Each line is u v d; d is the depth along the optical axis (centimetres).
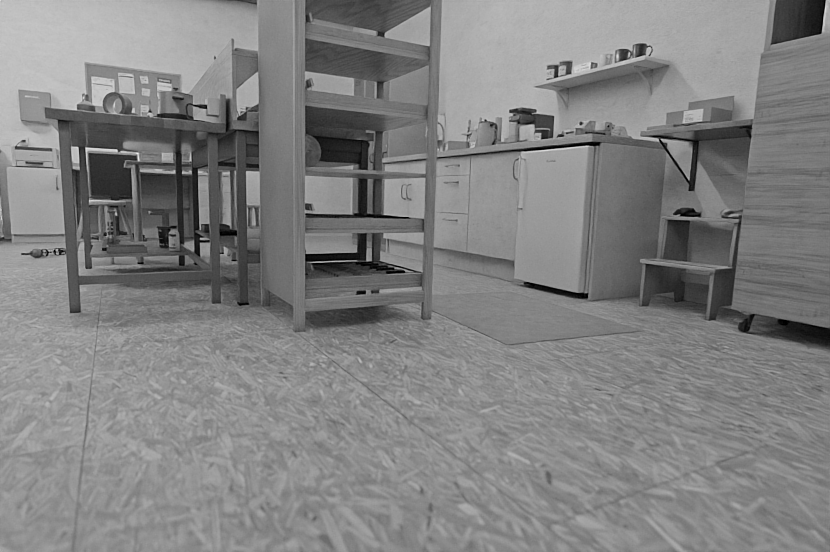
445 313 249.3
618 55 318.4
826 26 200.7
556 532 86.2
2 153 537.3
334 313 243.4
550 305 276.5
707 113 266.6
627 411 137.8
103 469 101.5
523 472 105.1
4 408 128.1
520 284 345.9
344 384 151.5
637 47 306.1
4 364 159.9
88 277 230.0
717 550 82.9
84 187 350.9
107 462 104.2
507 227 349.9
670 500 96.6
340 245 586.6
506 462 108.9
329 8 232.5
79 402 133.1
